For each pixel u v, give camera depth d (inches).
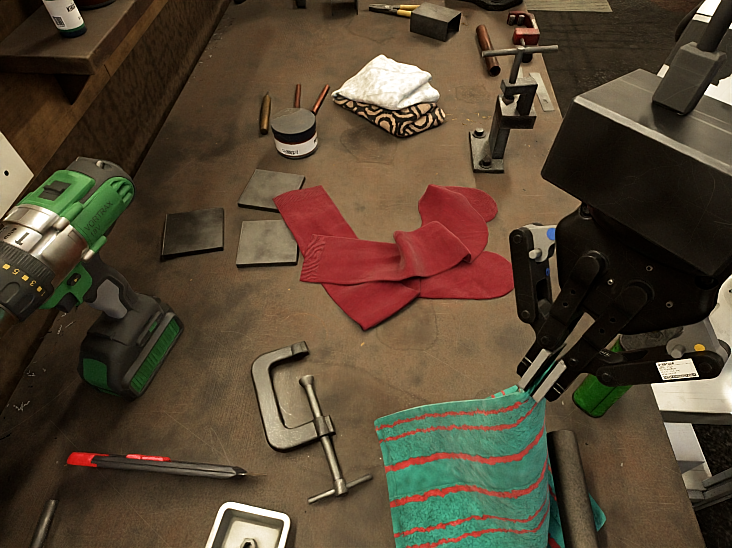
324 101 33.83
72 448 18.80
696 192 5.35
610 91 6.13
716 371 8.70
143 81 31.21
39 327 22.80
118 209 16.40
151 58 32.11
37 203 14.49
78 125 25.04
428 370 20.68
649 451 18.45
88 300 17.21
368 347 21.43
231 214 26.84
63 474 18.20
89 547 16.67
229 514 16.94
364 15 42.20
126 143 29.49
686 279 8.70
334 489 17.28
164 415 19.58
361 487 17.75
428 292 23.06
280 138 28.66
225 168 29.36
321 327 22.11
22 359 21.84
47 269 14.17
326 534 16.80
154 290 23.57
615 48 105.61
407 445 17.26
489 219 26.21
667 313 9.07
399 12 41.71
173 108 33.49
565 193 27.57
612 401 17.98
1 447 18.87
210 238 25.29
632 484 17.72
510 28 40.30
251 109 33.31
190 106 33.62
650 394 19.89
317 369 20.78
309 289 23.49
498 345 21.41
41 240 14.16
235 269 24.35
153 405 19.85
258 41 39.45
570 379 11.08
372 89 30.77
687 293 8.74
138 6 20.96
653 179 5.64
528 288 11.03
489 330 21.90
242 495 17.63
